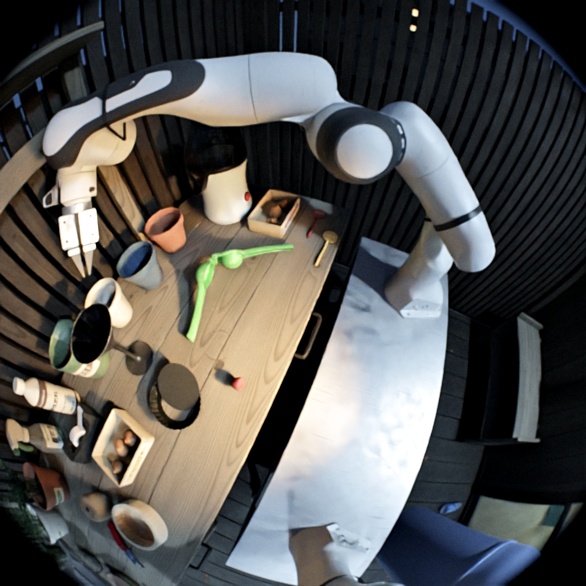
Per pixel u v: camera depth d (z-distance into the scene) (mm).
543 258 649
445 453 910
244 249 564
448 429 988
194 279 517
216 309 479
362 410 505
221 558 575
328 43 437
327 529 325
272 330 459
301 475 422
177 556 182
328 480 414
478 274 1036
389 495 379
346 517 355
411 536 491
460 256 338
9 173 100
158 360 415
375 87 544
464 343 1268
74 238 266
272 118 231
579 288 482
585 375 306
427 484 821
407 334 607
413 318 631
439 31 215
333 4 265
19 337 236
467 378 1142
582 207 294
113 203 448
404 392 523
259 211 613
